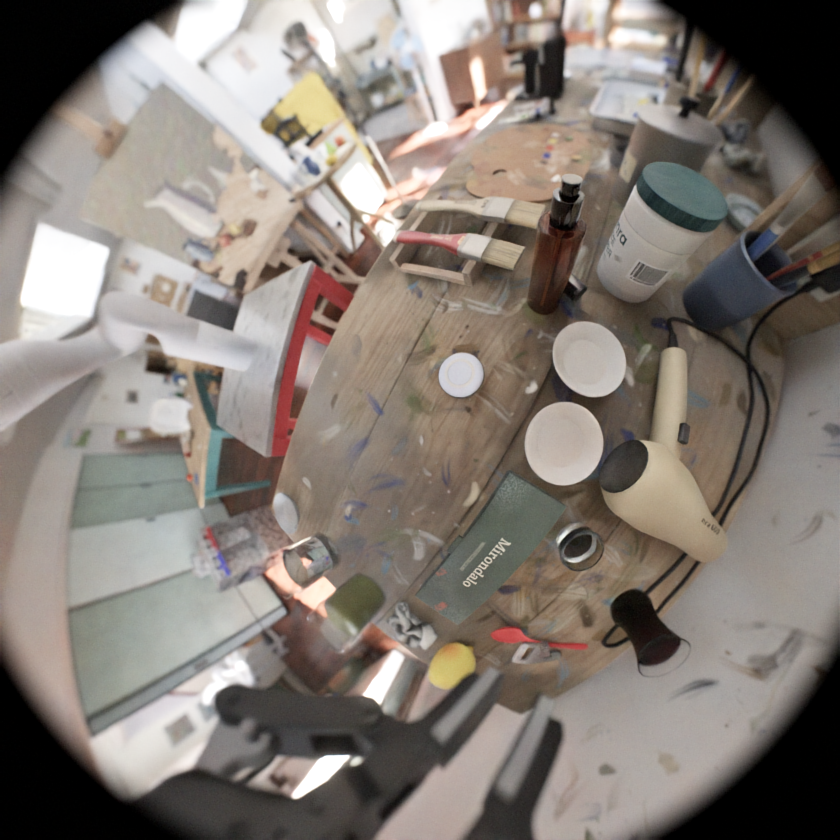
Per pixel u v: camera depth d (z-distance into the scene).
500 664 0.196
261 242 0.751
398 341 0.288
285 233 1.565
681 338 0.140
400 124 1.647
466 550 0.213
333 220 1.253
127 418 2.969
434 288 0.271
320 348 1.622
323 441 0.334
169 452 2.427
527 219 0.182
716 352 0.118
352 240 1.371
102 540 0.784
